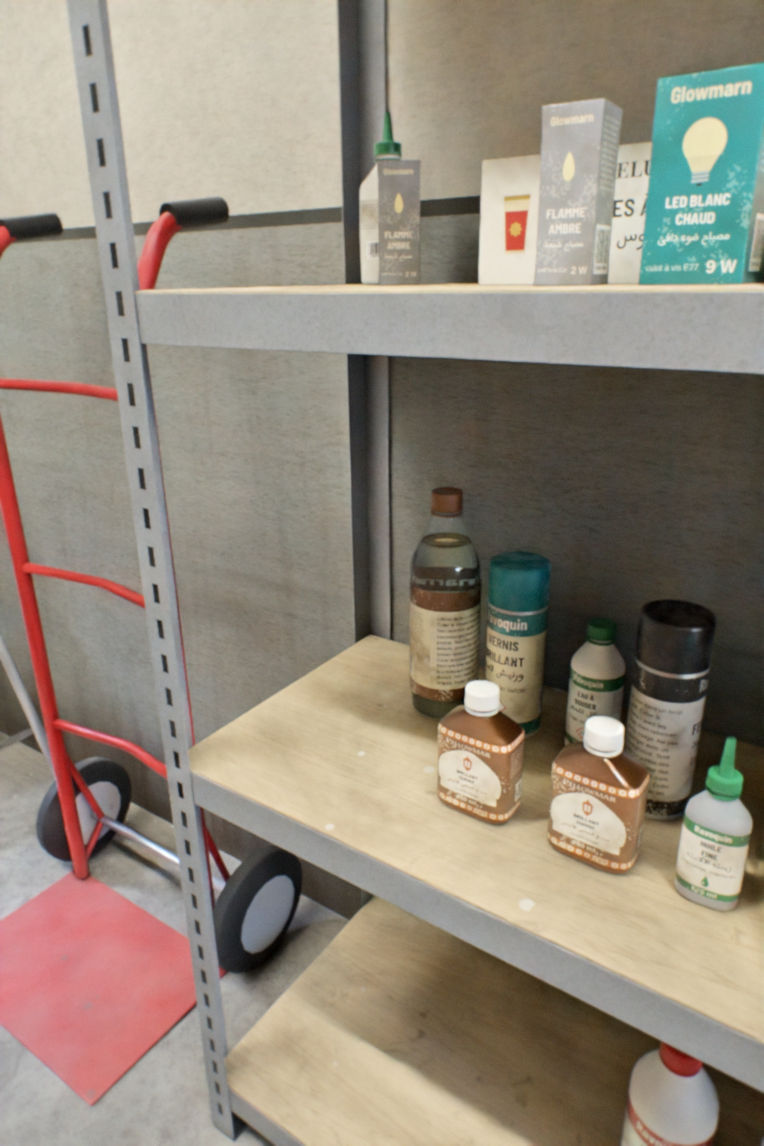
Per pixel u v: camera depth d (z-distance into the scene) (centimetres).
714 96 44.5
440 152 85.1
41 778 175.5
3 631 177.2
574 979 59.1
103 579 114.9
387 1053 101.4
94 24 57.9
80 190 119.6
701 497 80.1
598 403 83.3
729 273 46.7
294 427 108.9
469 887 64.8
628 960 57.7
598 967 57.5
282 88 94.0
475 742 69.9
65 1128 102.7
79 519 146.3
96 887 142.5
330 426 105.2
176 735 80.0
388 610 108.3
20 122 122.8
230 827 148.0
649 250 48.9
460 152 83.9
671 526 82.8
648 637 67.9
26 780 174.9
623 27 71.7
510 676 82.9
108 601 148.9
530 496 91.2
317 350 55.4
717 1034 53.2
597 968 57.5
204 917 87.8
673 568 84.0
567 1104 94.8
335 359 101.4
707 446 78.3
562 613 93.4
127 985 122.6
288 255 100.8
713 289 40.0
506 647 82.0
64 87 115.0
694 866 61.7
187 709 83.8
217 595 129.6
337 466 106.6
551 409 86.6
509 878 65.7
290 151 96.0
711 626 66.3
